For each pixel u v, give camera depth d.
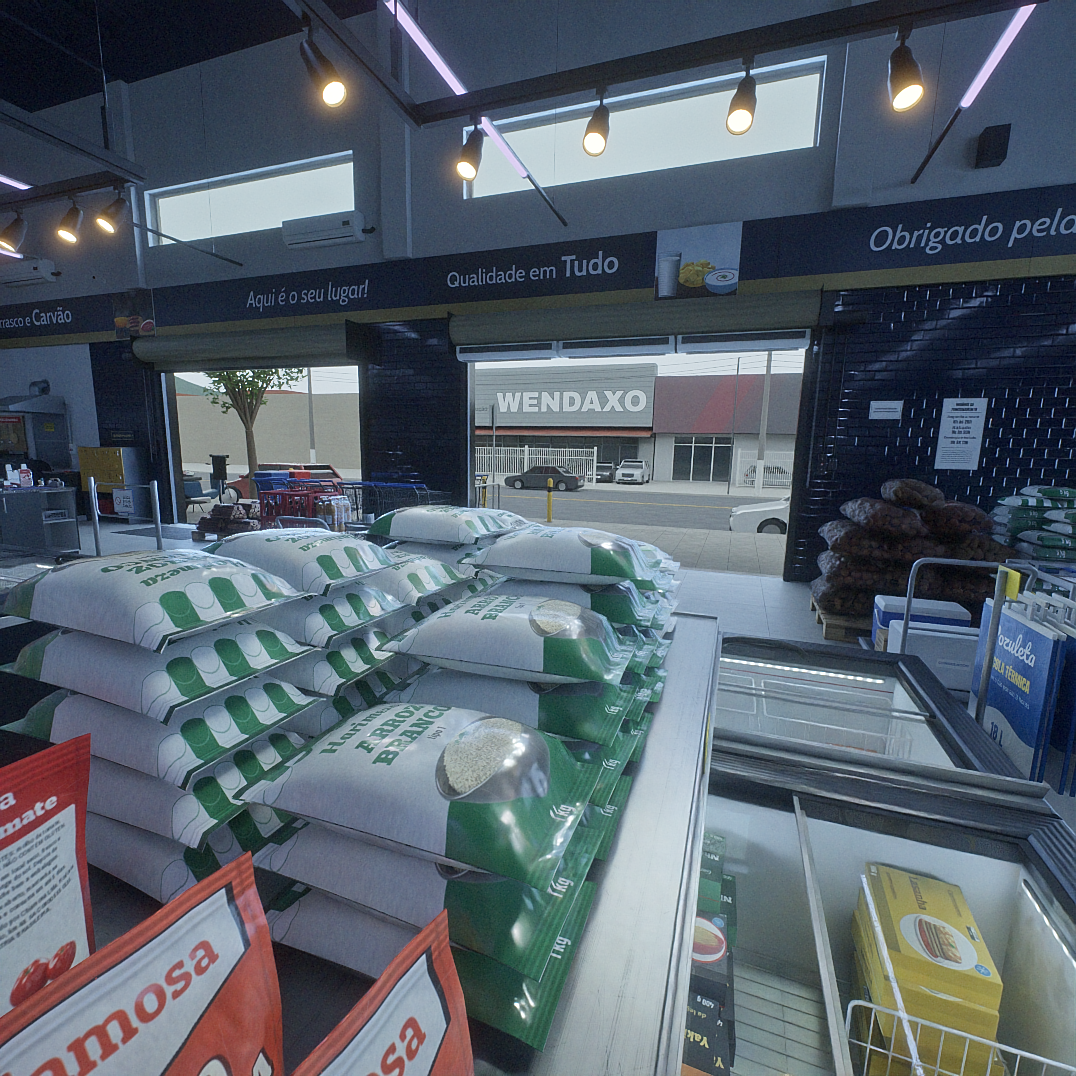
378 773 0.348
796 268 5.982
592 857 0.401
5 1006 0.280
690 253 6.312
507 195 7.003
